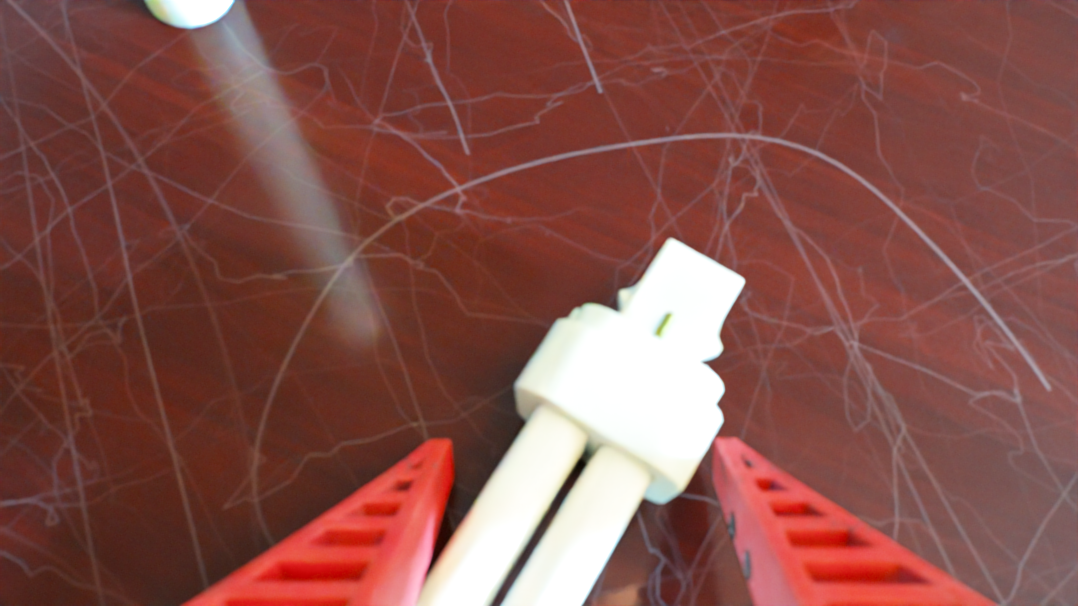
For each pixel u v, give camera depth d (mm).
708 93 198
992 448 167
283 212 181
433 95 195
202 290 173
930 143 195
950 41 208
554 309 175
